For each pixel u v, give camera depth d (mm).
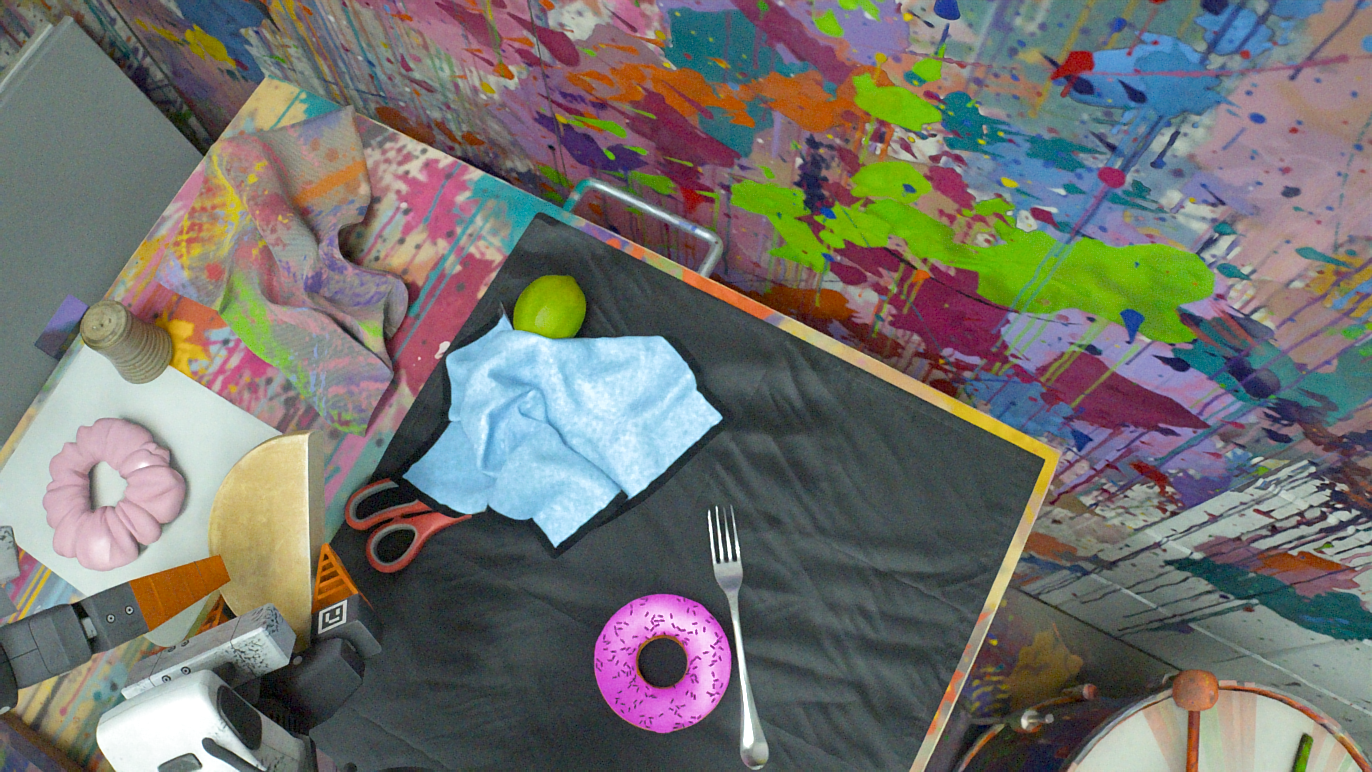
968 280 839
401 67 1006
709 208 958
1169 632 1416
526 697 787
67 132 1204
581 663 793
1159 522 1074
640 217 1051
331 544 825
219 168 908
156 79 1387
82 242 1283
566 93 893
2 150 1131
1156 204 633
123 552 791
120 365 834
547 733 778
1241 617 1218
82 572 810
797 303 1049
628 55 791
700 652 766
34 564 815
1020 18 554
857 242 877
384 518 824
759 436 857
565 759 772
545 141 1000
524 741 776
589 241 915
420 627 804
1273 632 1208
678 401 861
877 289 935
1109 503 1099
